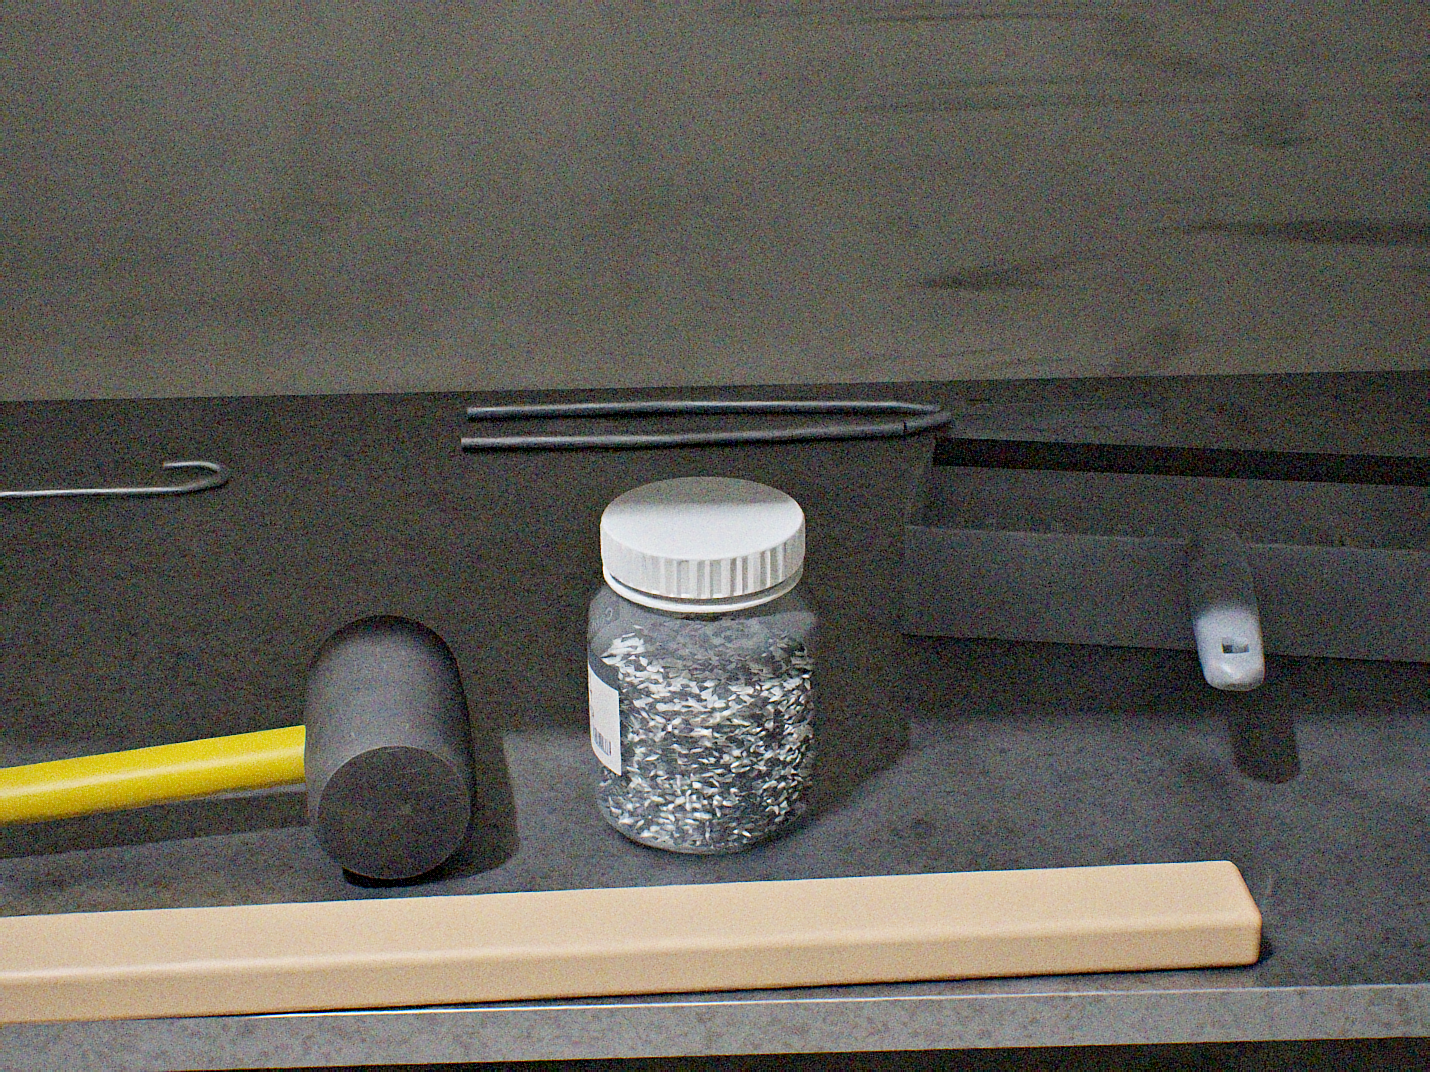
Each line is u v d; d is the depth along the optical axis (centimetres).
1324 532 101.1
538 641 93.4
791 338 127.6
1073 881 73.1
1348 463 108.3
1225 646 79.7
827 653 92.1
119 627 95.1
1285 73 122.3
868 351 128.0
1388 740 85.1
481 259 125.2
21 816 77.7
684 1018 71.0
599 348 127.5
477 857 78.6
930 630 93.2
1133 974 71.9
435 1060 71.4
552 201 124.0
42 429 115.5
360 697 77.2
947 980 71.7
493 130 122.3
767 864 77.9
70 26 119.5
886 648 92.4
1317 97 122.8
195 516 105.4
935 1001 71.0
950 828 79.9
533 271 125.6
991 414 113.5
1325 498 104.5
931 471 107.9
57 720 87.9
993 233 125.4
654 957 70.4
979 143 123.3
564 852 78.8
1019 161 123.8
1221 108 122.9
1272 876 76.9
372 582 98.7
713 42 120.7
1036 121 122.9
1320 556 89.4
